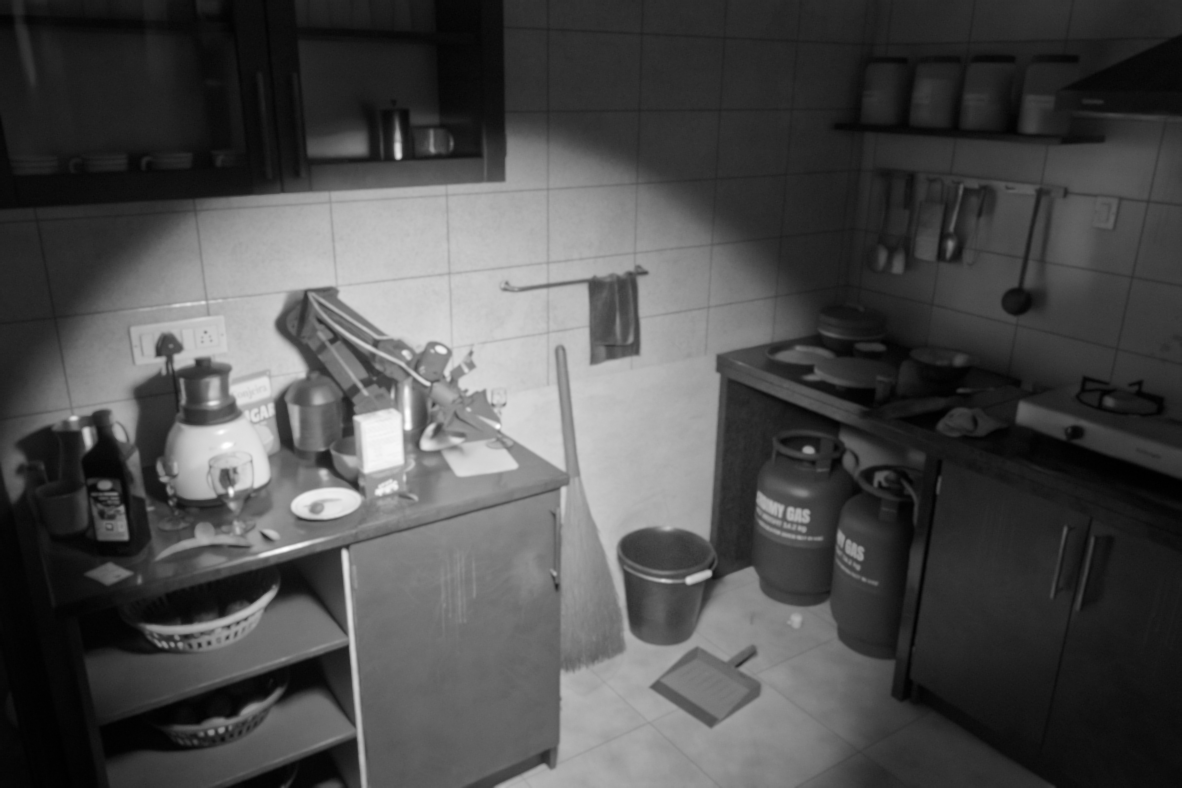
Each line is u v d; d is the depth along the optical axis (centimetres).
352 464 197.5
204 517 185.0
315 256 217.6
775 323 312.7
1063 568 216.0
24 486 196.4
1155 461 203.3
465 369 196.8
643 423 292.7
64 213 186.4
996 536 229.5
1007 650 232.6
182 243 200.4
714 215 283.8
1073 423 217.4
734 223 289.3
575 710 259.6
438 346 200.7
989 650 237.0
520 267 250.1
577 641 275.4
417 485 200.8
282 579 213.6
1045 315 269.2
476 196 236.7
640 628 289.6
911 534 267.9
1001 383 275.1
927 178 287.2
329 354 208.8
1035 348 273.5
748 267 298.1
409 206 227.3
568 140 247.3
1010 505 224.7
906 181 297.2
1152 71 197.6
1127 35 237.7
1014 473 218.6
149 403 206.0
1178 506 196.3
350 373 208.5
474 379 251.9
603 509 293.5
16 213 181.8
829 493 296.2
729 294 296.8
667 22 254.3
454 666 206.7
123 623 195.7
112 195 163.0
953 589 243.0
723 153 278.8
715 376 304.8
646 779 234.4
